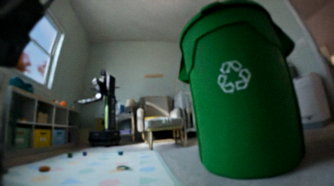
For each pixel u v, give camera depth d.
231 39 0.544
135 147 1.752
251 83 0.478
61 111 1.641
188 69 0.779
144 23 2.934
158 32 3.305
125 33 3.199
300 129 0.446
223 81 0.547
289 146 0.389
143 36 3.407
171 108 2.962
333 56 1.835
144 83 3.225
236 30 0.540
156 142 2.191
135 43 3.517
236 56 0.523
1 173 0.147
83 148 1.587
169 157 1.038
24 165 0.545
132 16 2.672
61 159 0.851
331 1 1.627
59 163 0.732
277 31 0.598
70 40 2.238
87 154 1.150
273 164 0.384
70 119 1.927
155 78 3.309
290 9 1.321
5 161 0.530
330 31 1.894
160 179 0.552
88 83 2.991
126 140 2.765
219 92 0.558
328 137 0.551
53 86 1.766
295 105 0.465
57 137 1.365
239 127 0.476
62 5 1.770
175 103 2.973
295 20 1.300
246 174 0.422
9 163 0.519
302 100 1.091
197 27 0.663
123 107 2.977
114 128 2.054
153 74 3.312
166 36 3.494
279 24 1.583
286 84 0.464
